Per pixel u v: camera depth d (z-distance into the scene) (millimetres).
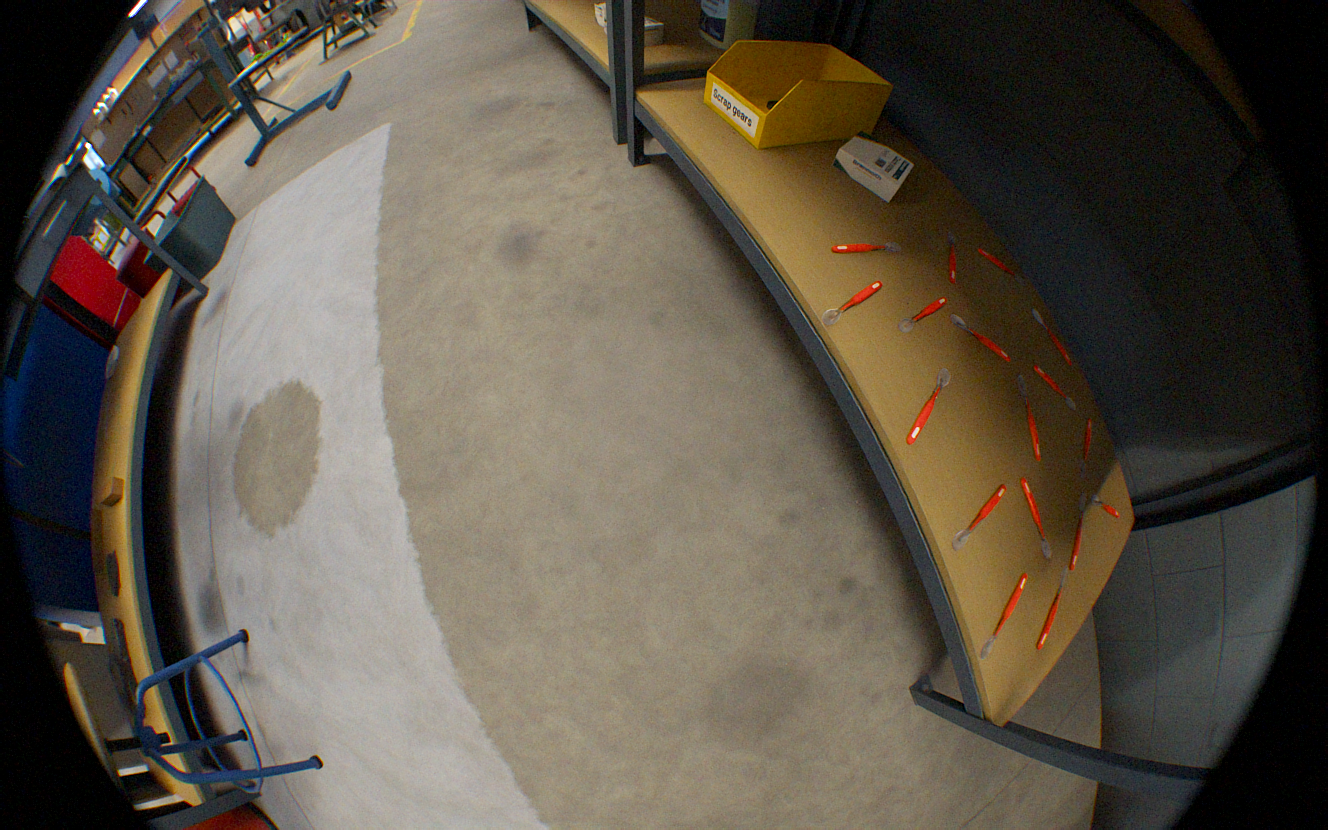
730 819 417
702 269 776
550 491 615
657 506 614
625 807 426
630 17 509
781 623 553
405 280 754
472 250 783
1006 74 382
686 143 613
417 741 437
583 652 528
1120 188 283
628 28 540
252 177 1016
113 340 432
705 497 621
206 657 295
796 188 582
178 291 755
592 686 509
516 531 590
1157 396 330
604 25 836
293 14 1901
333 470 600
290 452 604
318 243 808
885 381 462
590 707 496
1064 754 149
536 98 1035
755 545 597
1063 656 482
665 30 865
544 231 803
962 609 360
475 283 751
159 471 528
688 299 749
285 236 830
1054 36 224
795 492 628
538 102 1023
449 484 609
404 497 595
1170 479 305
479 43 1315
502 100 1039
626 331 719
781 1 766
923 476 419
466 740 453
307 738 385
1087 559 370
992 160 540
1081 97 260
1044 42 254
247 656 423
